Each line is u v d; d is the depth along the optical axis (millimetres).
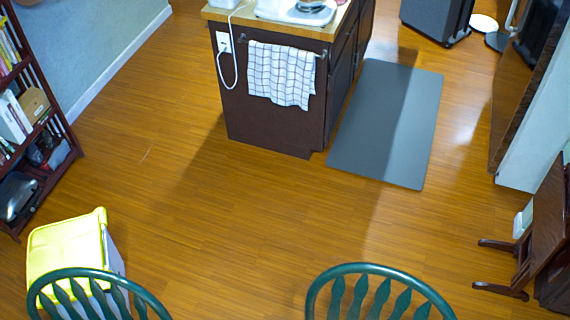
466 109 2836
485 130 2713
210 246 2255
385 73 3051
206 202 2429
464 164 2545
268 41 2034
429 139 2652
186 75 3124
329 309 1270
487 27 3434
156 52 3317
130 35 3241
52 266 1724
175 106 2923
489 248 2187
